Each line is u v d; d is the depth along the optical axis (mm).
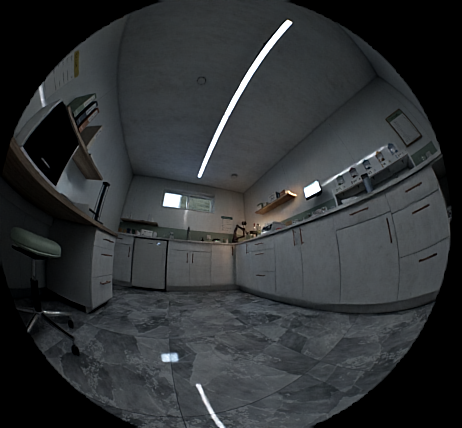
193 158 2444
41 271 306
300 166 1933
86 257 630
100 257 780
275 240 1557
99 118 841
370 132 732
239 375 297
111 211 1890
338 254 802
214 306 1331
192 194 3329
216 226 3169
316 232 1043
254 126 1739
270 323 819
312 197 1537
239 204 3621
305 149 1815
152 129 1679
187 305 1305
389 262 385
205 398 158
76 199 891
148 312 921
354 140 986
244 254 2192
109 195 1731
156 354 387
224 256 2409
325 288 833
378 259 474
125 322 617
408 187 267
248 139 2001
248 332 715
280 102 1283
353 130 960
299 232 1233
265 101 1307
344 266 728
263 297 1638
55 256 248
